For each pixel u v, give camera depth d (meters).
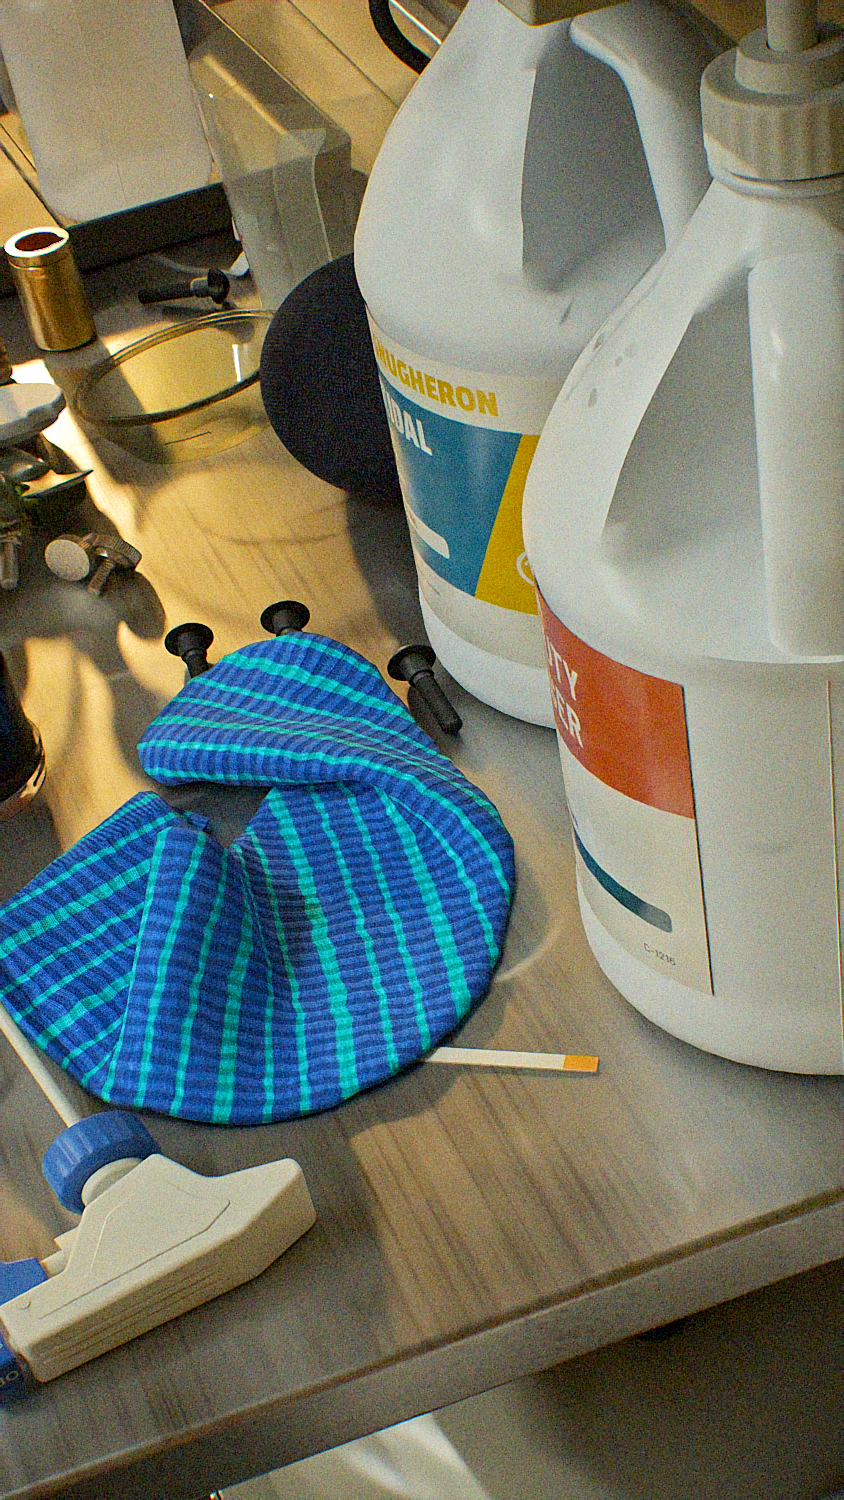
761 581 0.599
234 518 0.985
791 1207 0.670
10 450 1.005
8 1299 0.660
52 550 0.959
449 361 0.743
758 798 0.622
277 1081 0.728
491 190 0.709
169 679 0.905
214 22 1.335
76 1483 0.637
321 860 0.804
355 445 0.927
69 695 0.906
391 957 0.763
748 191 0.559
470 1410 1.046
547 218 0.720
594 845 0.689
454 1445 1.038
